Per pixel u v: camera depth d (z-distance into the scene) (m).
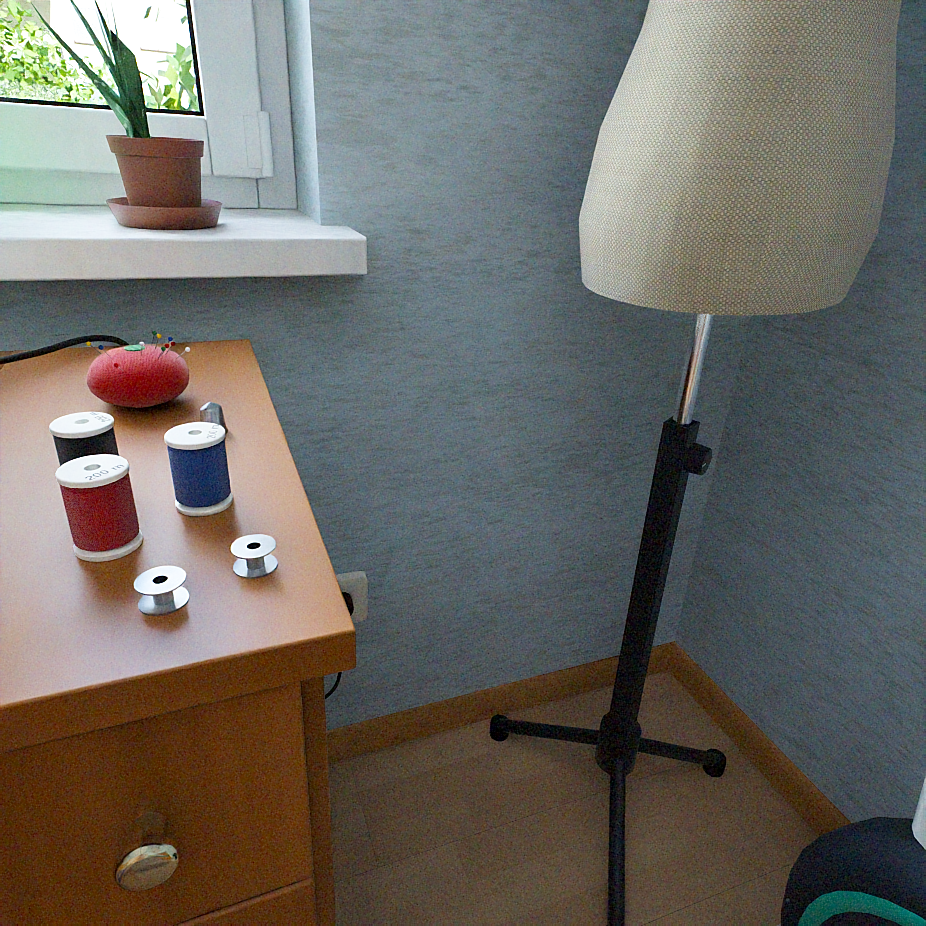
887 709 0.928
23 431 0.449
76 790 0.283
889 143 0.590
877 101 0.557
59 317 0.720
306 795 0.334
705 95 0.527
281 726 0.308
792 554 1.043
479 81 0.772
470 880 0.960
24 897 0.296
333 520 0.946
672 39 0.546
